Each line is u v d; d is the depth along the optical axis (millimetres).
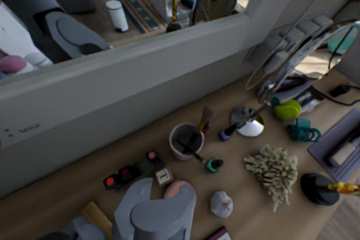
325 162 366
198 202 300
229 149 364
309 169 359
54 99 137
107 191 293
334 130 422
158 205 139
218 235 267
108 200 286
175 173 323
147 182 191
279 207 311
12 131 139
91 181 299
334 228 953
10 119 128
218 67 344
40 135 205
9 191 274
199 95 419
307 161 369
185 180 318
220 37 202
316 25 395
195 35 175
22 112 129
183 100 385
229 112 419
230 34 210
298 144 391
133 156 332
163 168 293
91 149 320
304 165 363
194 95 399
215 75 371
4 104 116
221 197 275
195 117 399
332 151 376
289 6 301
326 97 487
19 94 116
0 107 116
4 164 211
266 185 301
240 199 311
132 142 347
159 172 289
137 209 128
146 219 118
